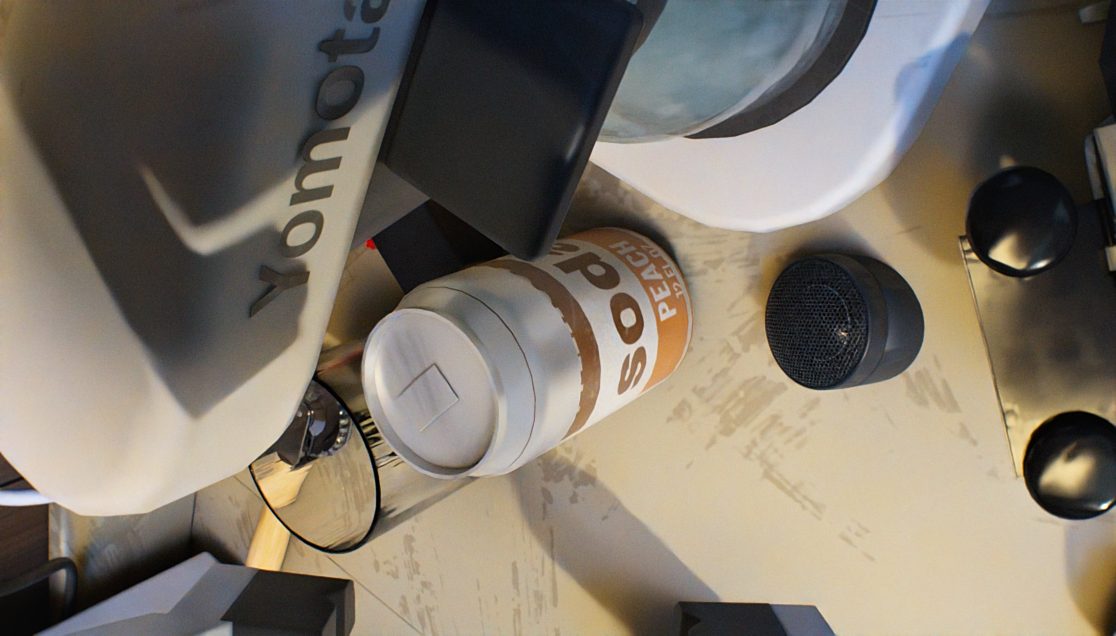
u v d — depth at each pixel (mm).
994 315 261
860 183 303
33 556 552
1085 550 323
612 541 440
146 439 125
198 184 106
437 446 316
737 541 403
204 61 99
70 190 119
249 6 96
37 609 576
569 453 441
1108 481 251
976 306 260
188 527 630
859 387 358
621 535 436
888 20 283
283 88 104
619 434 424
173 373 119
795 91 302
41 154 122
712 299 383
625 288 345
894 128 292
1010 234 249
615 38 115
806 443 375
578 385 316
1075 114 293
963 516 346
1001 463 334
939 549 354
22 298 134
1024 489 331
